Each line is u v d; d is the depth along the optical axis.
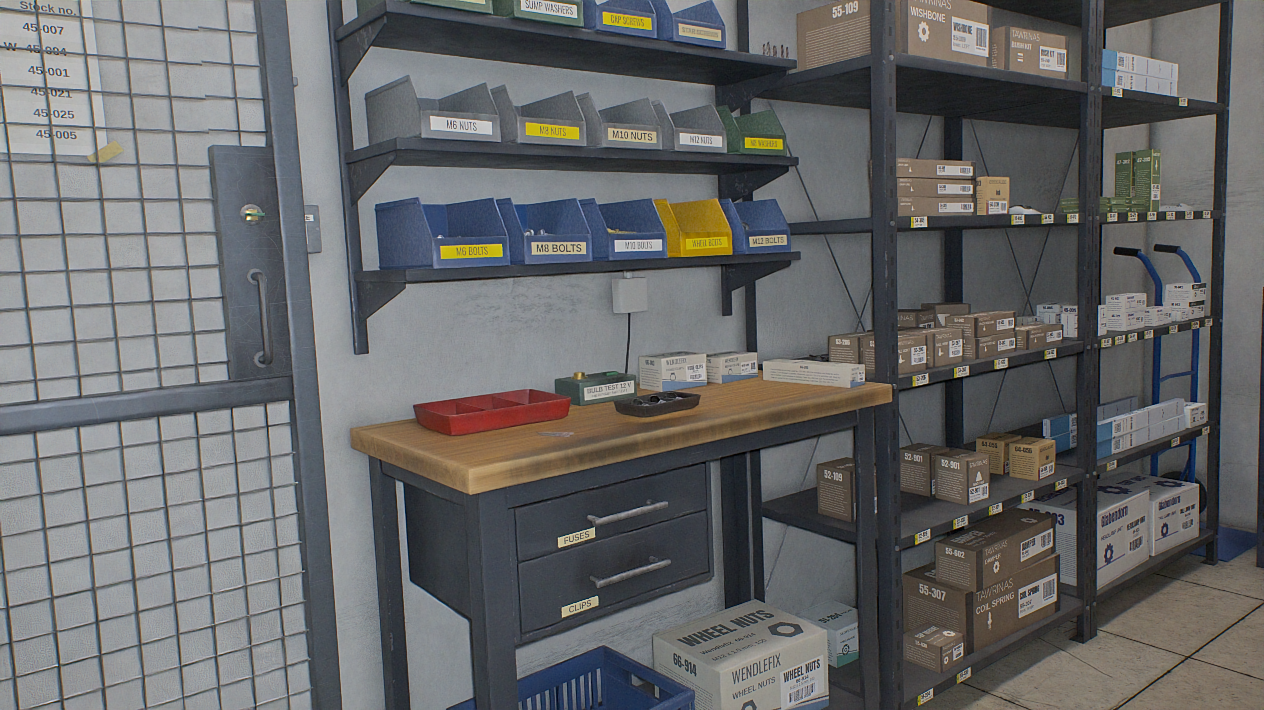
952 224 2.160
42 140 1.406
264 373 1.414
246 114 1.592
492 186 1.899
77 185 1.444
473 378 1.895
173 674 1.570
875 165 2.004
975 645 2.383
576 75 2.015
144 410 1.322
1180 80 3.688
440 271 1.546
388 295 1.589
